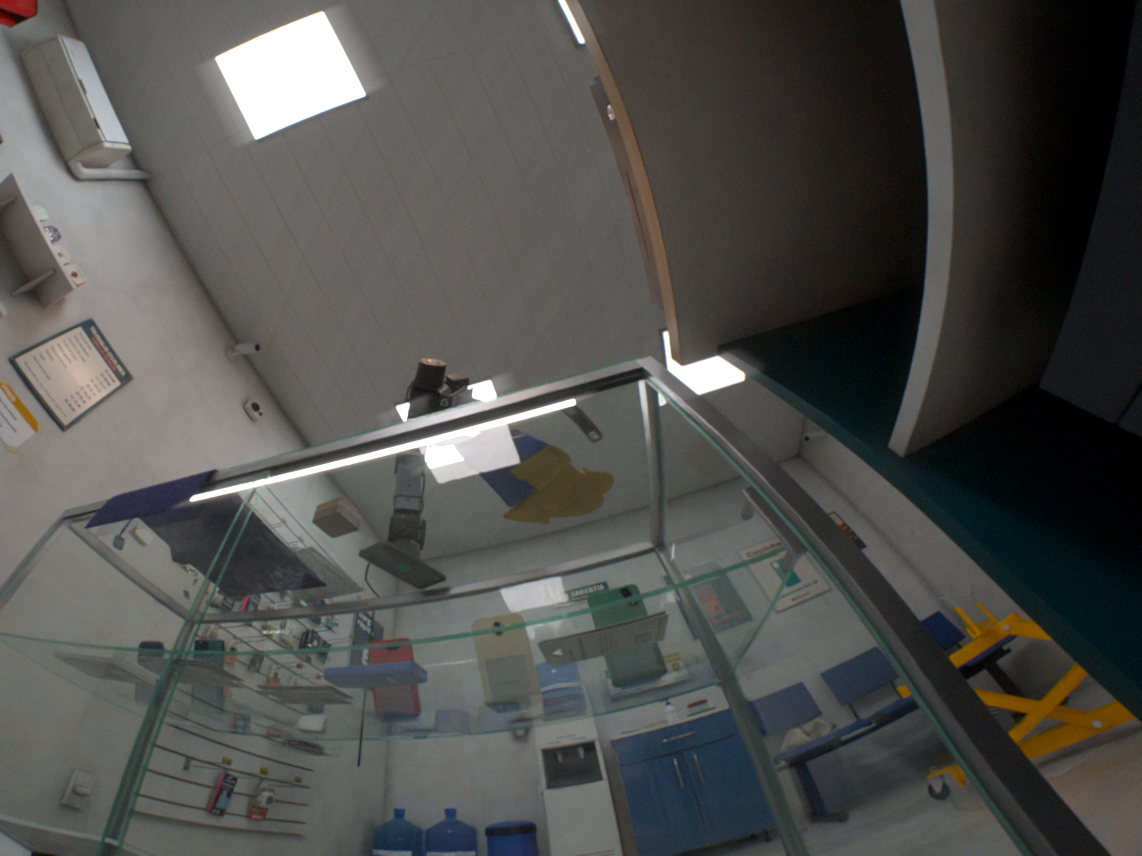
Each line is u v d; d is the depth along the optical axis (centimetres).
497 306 232.3
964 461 17.1
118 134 140.7
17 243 102.4
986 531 12.7
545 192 196.4
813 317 41.4
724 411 270.6
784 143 30.4
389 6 140.5
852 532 210.5
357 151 185.5
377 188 196.5
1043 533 9.8
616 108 32.2
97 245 146.8
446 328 239.8
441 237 211.1
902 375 26.9
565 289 225.8
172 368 178.9
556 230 207.5
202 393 195.4
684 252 38.5
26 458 96.9
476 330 240.4
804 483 268.2
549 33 147.2
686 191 34.9
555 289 226.0
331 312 234.3
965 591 115.5
